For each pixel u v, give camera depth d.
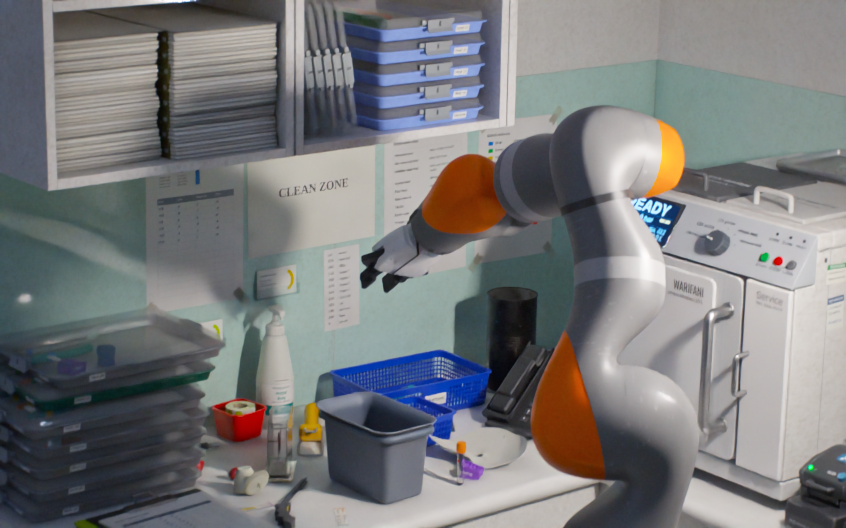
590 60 4.398
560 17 4.319
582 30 4.365
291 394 3.964
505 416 3.977
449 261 4.264
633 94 4.489
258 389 3.957
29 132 3.242
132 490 3.590
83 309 3.746
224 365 3.967
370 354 4.186
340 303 4.107
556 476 3.756
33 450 3.442
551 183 3.279
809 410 3.582
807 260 3.494
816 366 3.569
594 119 3.125
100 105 3.296
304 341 4.075
